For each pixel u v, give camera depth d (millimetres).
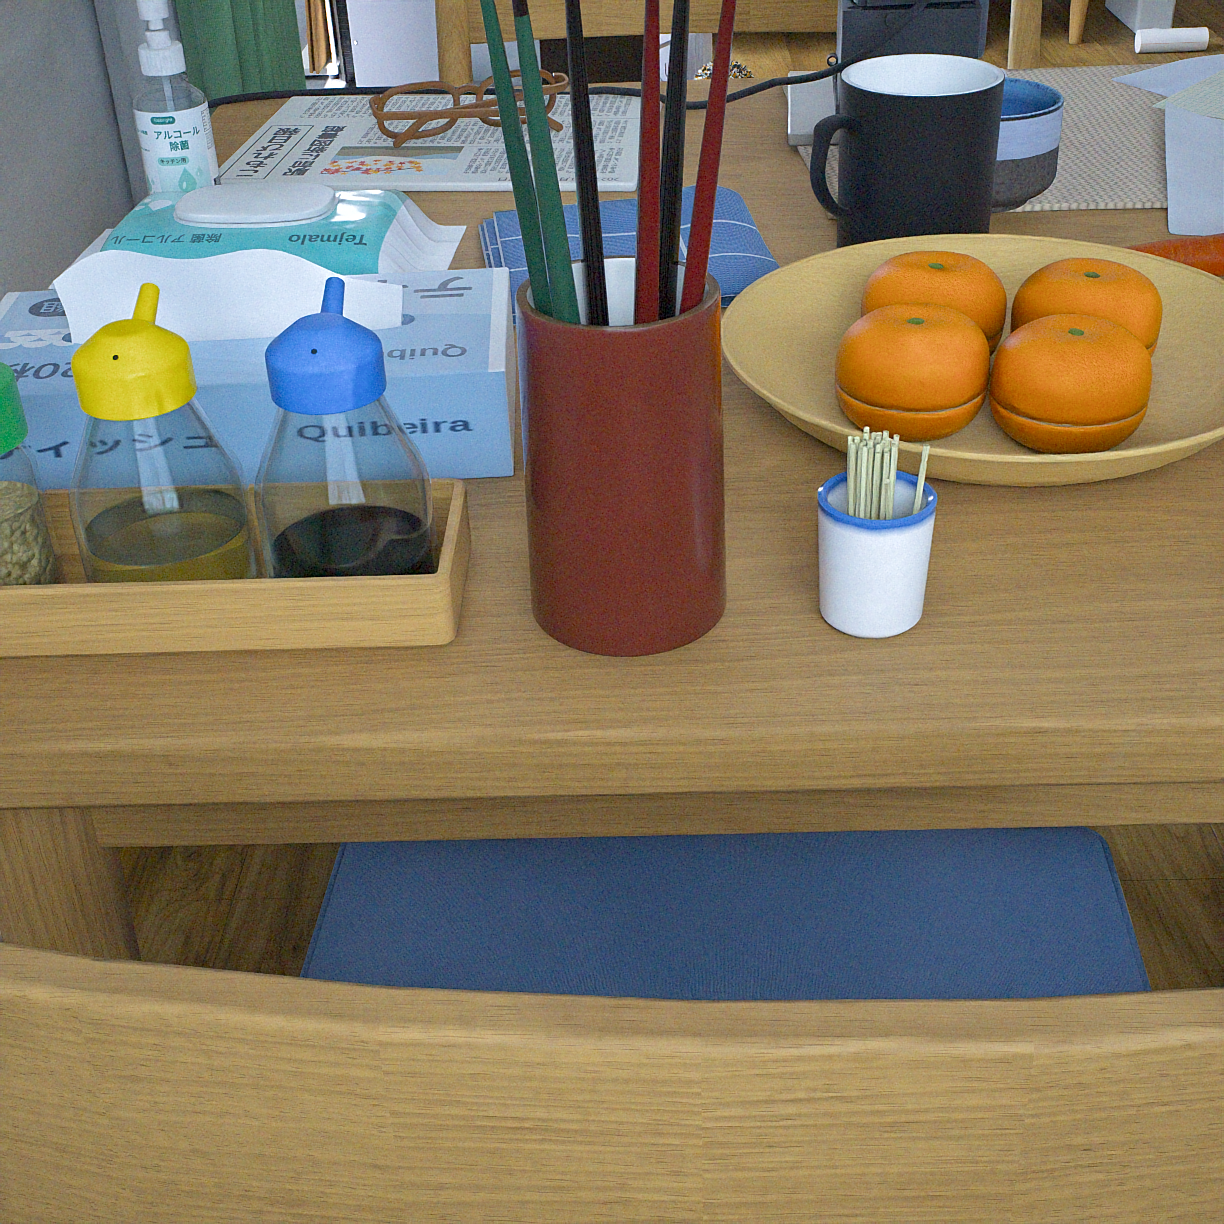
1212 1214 330
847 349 672
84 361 534
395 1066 315
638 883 846
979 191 826
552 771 531
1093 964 789
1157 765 527
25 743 530
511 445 667
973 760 527
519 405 732
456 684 548
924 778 531
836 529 541
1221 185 939
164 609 555
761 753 526
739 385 742
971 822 618
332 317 541
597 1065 309
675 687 542
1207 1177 323
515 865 863
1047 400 642
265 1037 316
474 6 1356
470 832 623
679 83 507
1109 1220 329
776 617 576
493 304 707
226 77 1585
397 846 882
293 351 531
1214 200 918
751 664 552
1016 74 1161
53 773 533
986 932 806
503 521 642
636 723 526
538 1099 316
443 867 864
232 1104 329
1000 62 3902
